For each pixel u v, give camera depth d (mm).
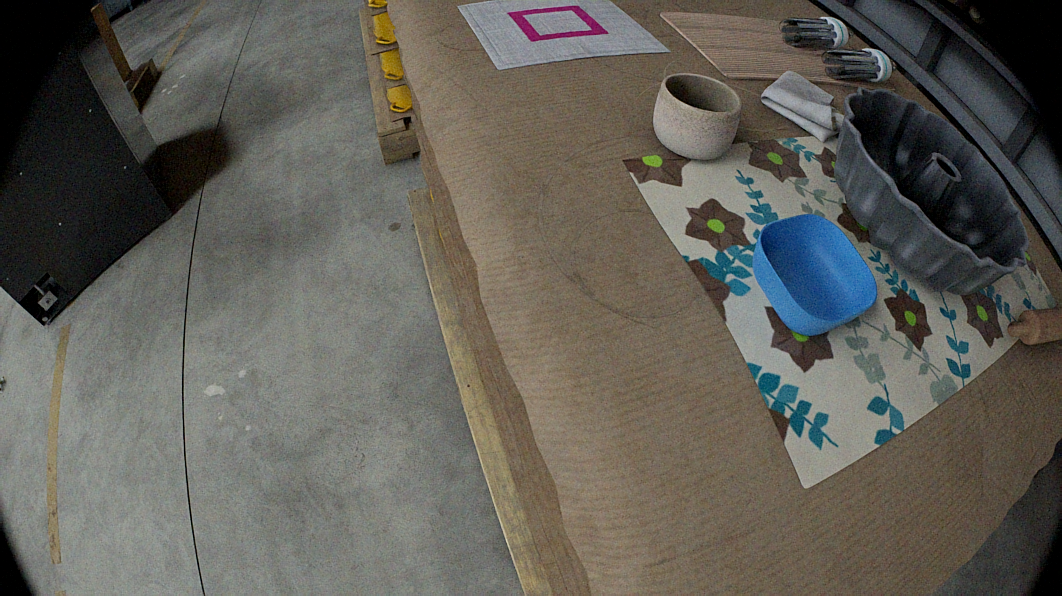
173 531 969
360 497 1046
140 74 1901
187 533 971
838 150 427
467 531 1018
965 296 393
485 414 997
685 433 332
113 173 1148
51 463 1009
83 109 899
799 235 389
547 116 488
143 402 1131
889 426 329
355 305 1279
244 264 1351
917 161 455
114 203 1225
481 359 750
